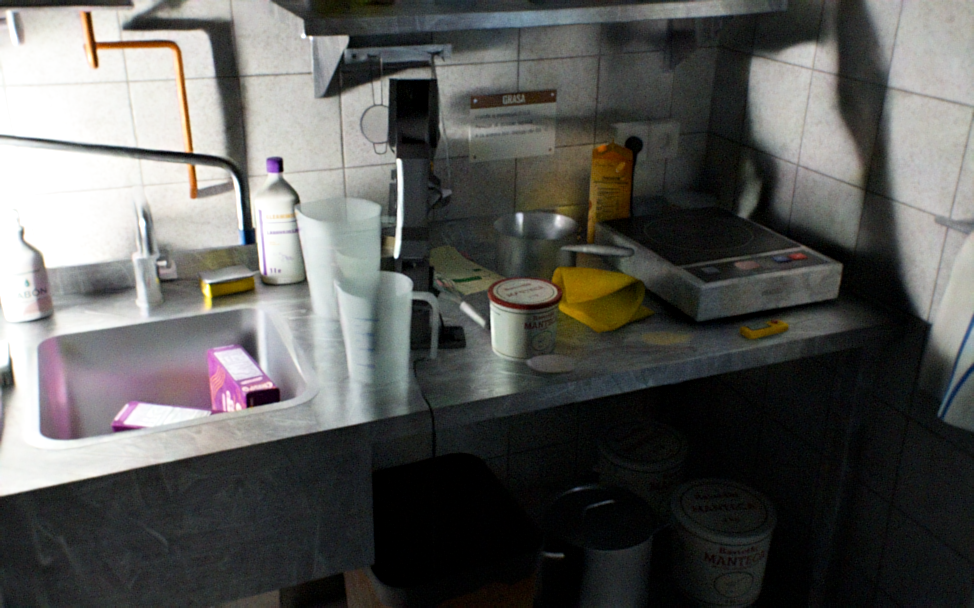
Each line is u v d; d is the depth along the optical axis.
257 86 1.969
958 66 1.743
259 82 1.968
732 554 2.113
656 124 2.312
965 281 1.689
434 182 1.962
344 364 1.695
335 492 1.548
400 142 1.726
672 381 1.729
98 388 1.855
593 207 2.231
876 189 1.947
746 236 2.056
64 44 1.817
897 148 1.887
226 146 1.988
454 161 2.190
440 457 2.127
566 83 2.227
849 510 2.075
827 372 2.147
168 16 1.864
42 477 1.380
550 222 2.154
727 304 1.851
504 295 1.696
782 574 2.293
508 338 1.696
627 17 1.919
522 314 1.667
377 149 2.111
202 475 1.445
